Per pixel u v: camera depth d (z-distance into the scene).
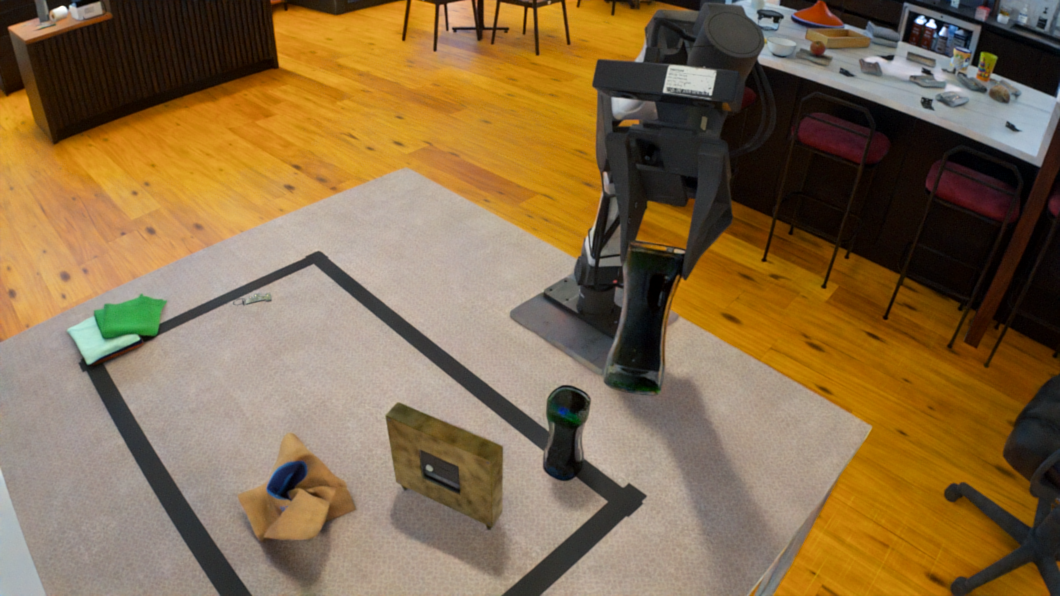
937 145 2.555
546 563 0.829
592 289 1.155
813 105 2.878
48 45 3.614
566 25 5.434
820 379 2.368
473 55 5.232
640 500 0.910
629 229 0.627
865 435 1.007
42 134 4.075
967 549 1.770
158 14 4.073
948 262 2.733
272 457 0.946
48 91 3.743
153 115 4.255
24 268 2.789
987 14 4.023
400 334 1.174
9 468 0.884
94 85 3.975
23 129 4.172
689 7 6.874
